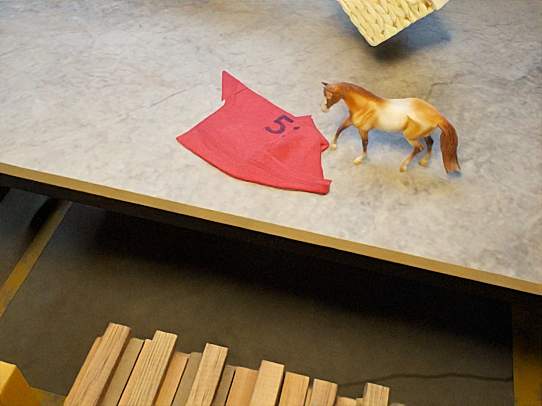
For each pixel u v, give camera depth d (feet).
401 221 2.841
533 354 5.585
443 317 5.807
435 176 3.053
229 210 2.836
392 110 2.790
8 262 5.993
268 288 5.934
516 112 3.428
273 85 3.488
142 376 2.565
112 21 3.850
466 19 4.069
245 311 5.748
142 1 4.027
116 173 2.961
